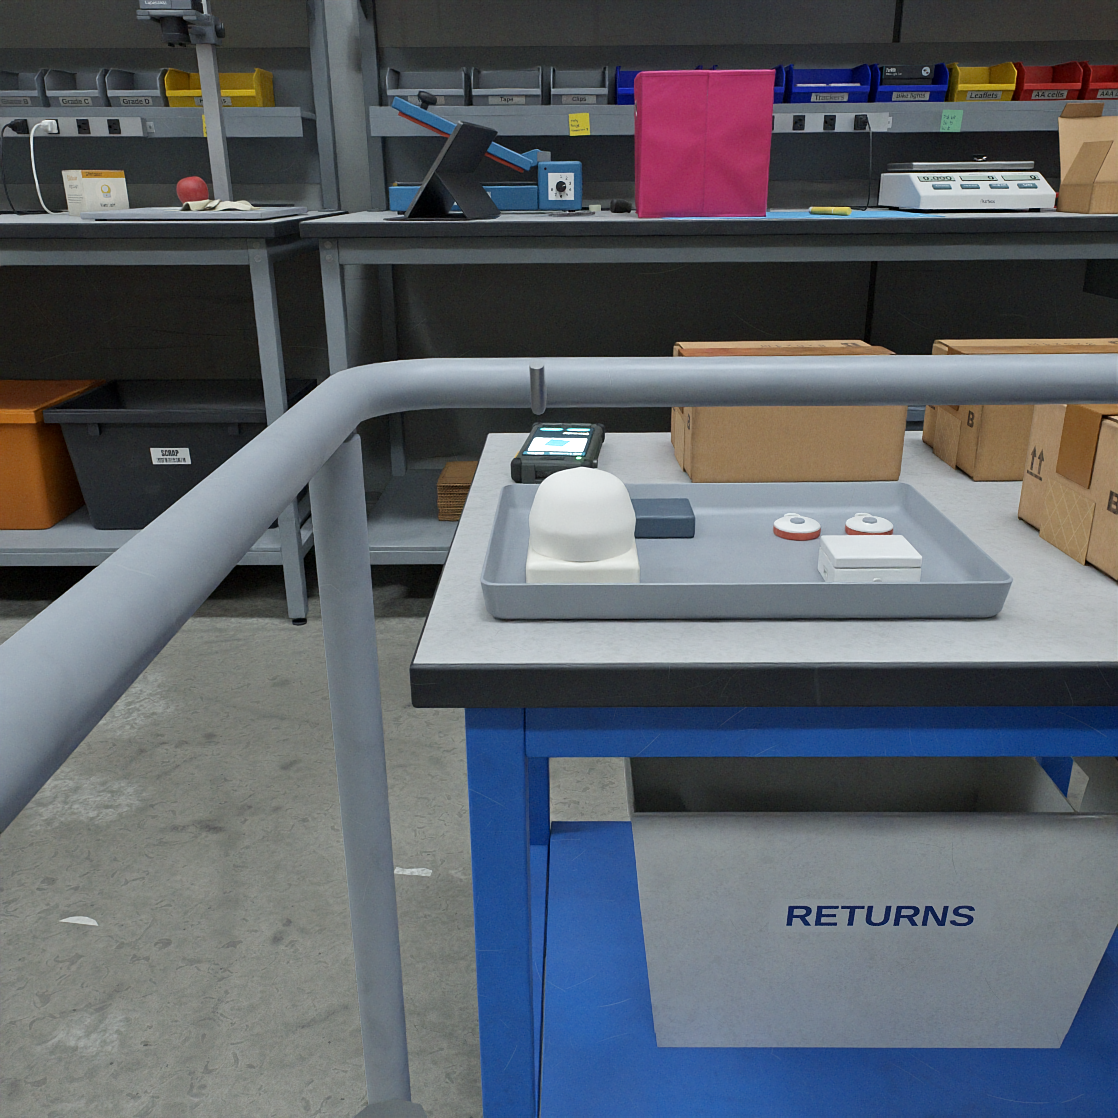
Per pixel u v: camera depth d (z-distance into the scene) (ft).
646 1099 3.142
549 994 3.544
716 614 2.288
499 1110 2.652
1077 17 8.689
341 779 1.465
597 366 1.460
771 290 9.468
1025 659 2.112
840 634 2.231
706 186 7.047
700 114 6.889
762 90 6.822
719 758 4.013
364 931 1.546
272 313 7.242
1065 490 2.685
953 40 8.751
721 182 7.034
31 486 8.100
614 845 4.327
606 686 2.119
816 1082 3.198
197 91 8.355
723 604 2.275
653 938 3.114
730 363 1.461
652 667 2.106
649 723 2.268
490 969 2.496
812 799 4.053
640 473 3.449
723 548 2.712
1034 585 2.490
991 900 3.036
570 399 1.469
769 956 3.145
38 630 0.598
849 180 9.137
